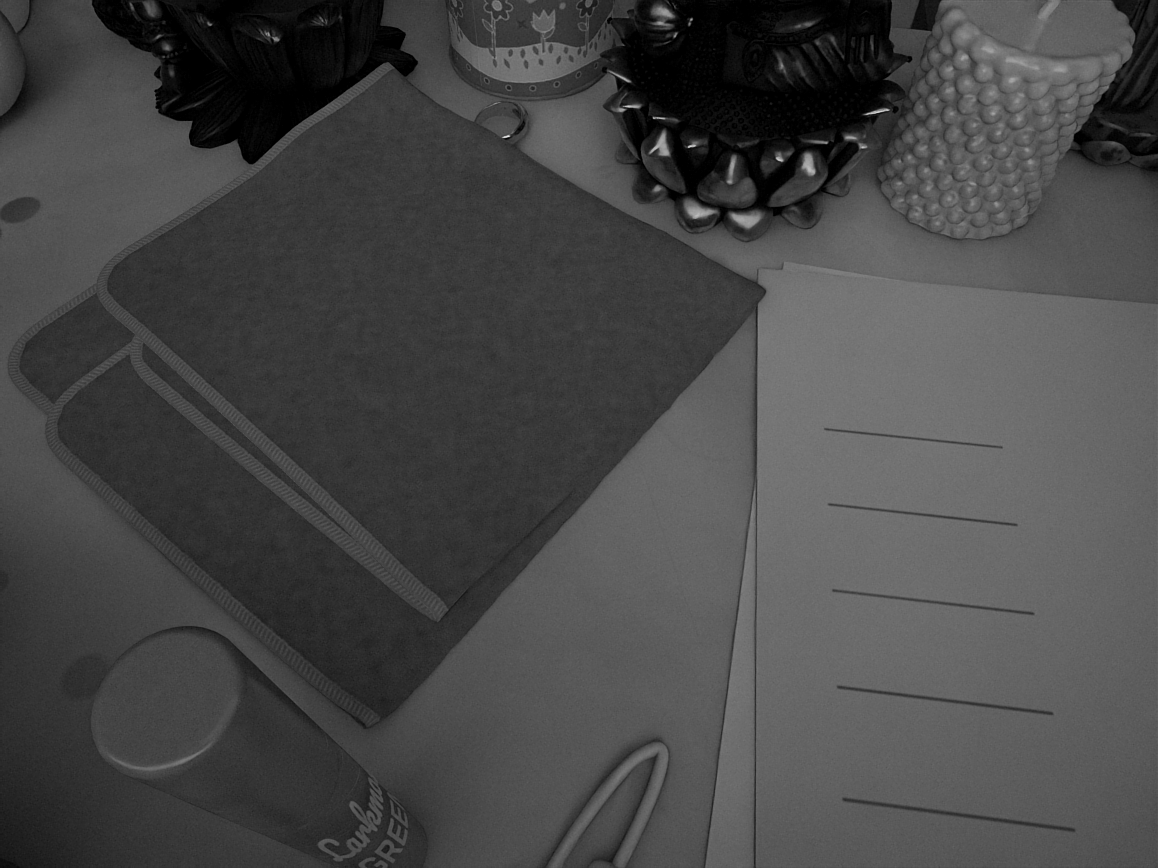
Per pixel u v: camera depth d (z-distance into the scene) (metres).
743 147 0.282
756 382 0.280
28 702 0.221
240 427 0.264
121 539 0.247
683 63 0.289
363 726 0.215
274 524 0.247
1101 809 0.204
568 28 0.342
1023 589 0.236
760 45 0.283
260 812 0.107
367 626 0.230
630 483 0.258
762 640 0.228
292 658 0.225
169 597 0.237
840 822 0.203
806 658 0.225
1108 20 0.272
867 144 0.296
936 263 0.311
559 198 0.322
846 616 0.232
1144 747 0.213
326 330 0.286
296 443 0.261
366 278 0.299
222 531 0.246
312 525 0.247
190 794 0.092
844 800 0.205
